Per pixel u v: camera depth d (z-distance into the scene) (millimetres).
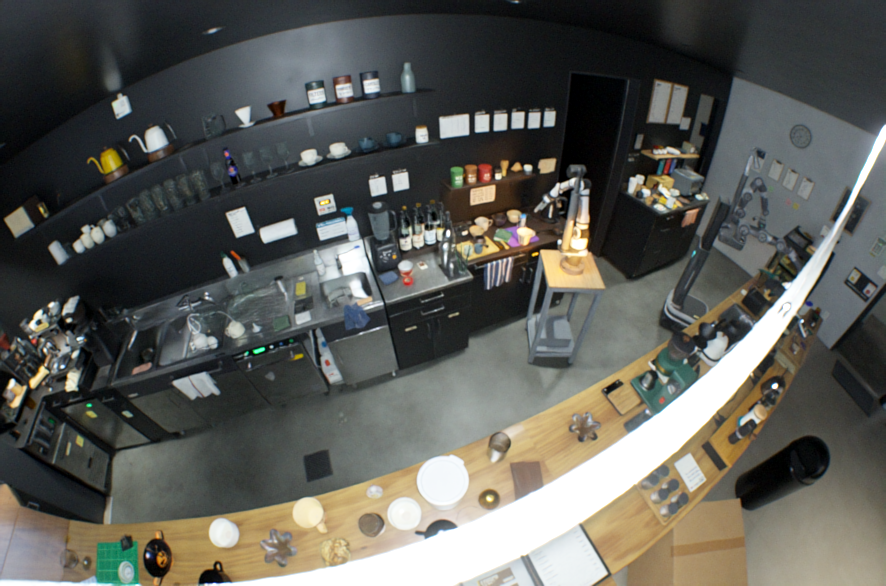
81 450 1426
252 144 1566
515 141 2179
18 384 1108
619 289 3082
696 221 2958
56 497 1015
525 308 2762
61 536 620
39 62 229
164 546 732
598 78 2505
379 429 2160
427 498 859
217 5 481
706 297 2885
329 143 1747
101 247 1294
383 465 1956
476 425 2147
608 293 3049
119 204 1374
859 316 1595
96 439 1646
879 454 997
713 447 954
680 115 2514
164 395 1692
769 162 2404
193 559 752
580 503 149
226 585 664
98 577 559
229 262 1902
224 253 1901
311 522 922
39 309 1361
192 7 422
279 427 2167
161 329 1896
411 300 2007
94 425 1566
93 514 1275
